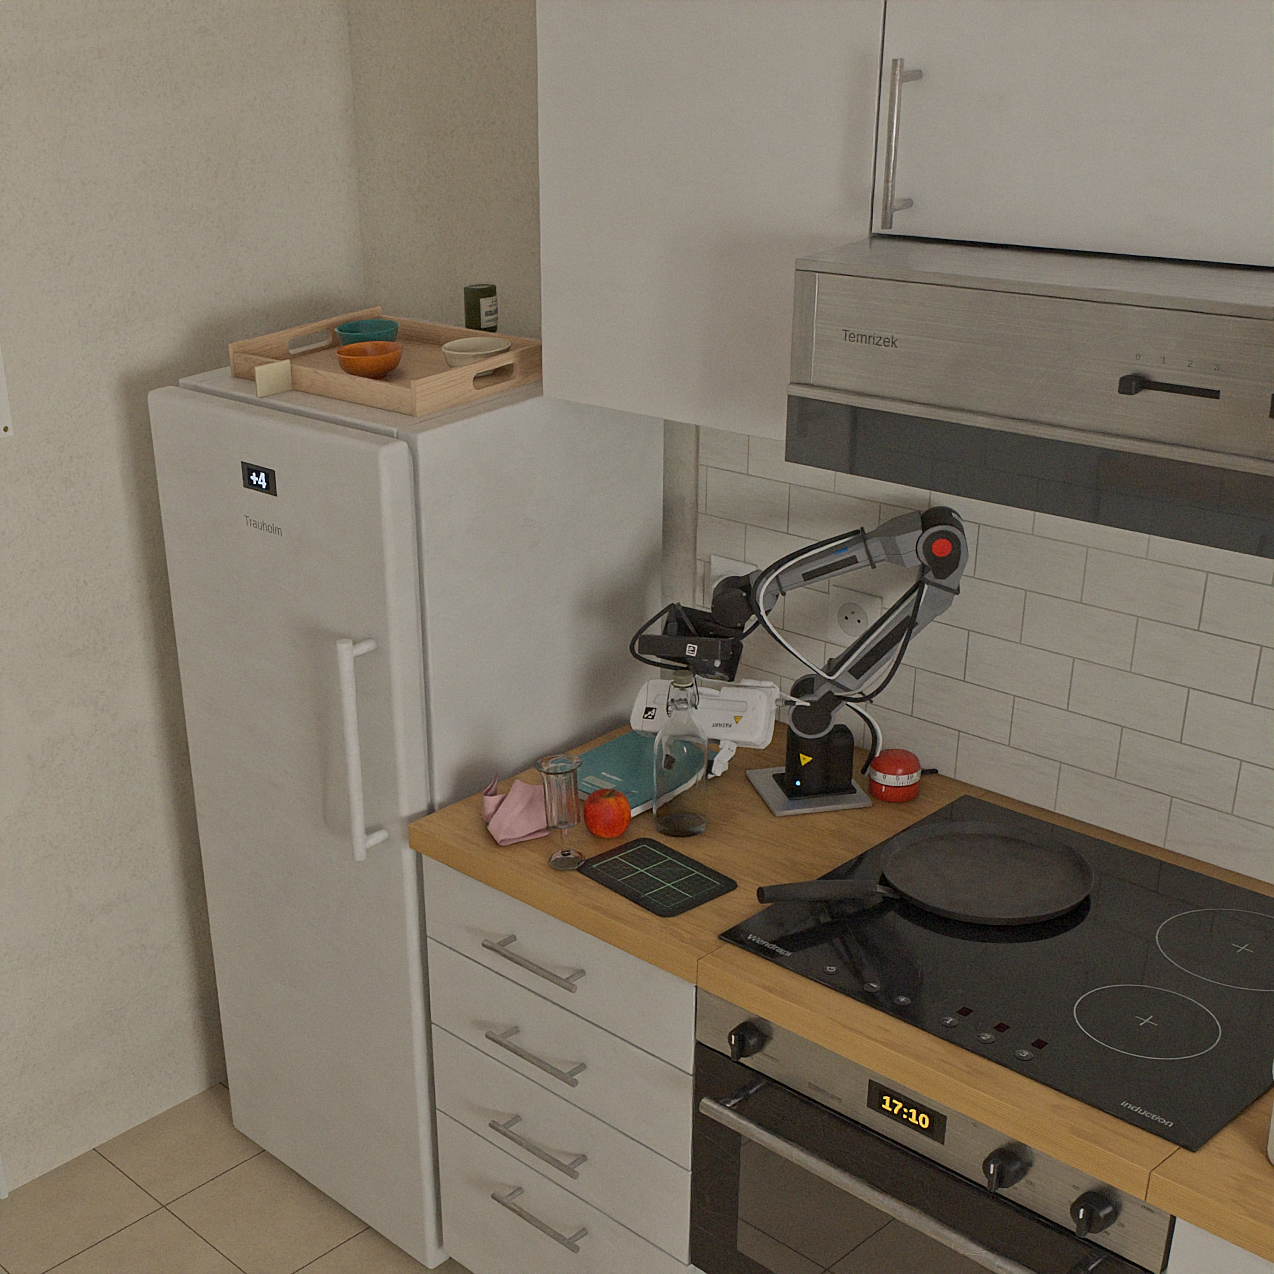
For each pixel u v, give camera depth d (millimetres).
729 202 2080
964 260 1798
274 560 2599
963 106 1817
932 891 2225
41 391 2816
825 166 1965
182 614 2853
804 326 1901
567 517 2579
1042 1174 1876
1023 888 2213
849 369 1875
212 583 2752
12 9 2591
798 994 2066
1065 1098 1855
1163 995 1994
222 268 2954
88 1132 3373
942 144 1849
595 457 2576
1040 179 1780
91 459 2913
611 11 2119
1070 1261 1886
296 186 2994
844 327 1862
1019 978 2048
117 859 3209
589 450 2563
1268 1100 1824
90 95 2710
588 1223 2551
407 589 2426
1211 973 2024
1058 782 2378
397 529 2380
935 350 1789
